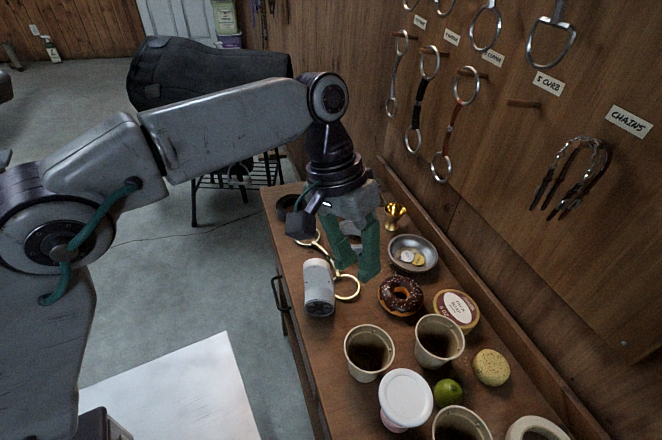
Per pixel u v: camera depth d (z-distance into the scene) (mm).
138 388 729
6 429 290
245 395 730
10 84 492
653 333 455
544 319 647
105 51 4382
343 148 347
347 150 351
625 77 432
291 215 332
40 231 214
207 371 764
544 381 638
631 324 479
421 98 796
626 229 463
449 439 584
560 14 453
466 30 677
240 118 280
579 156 507
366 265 419
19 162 2602
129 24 4283
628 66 427
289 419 1374
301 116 314
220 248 2050
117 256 1962
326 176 352
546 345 654
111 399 710
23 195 211
